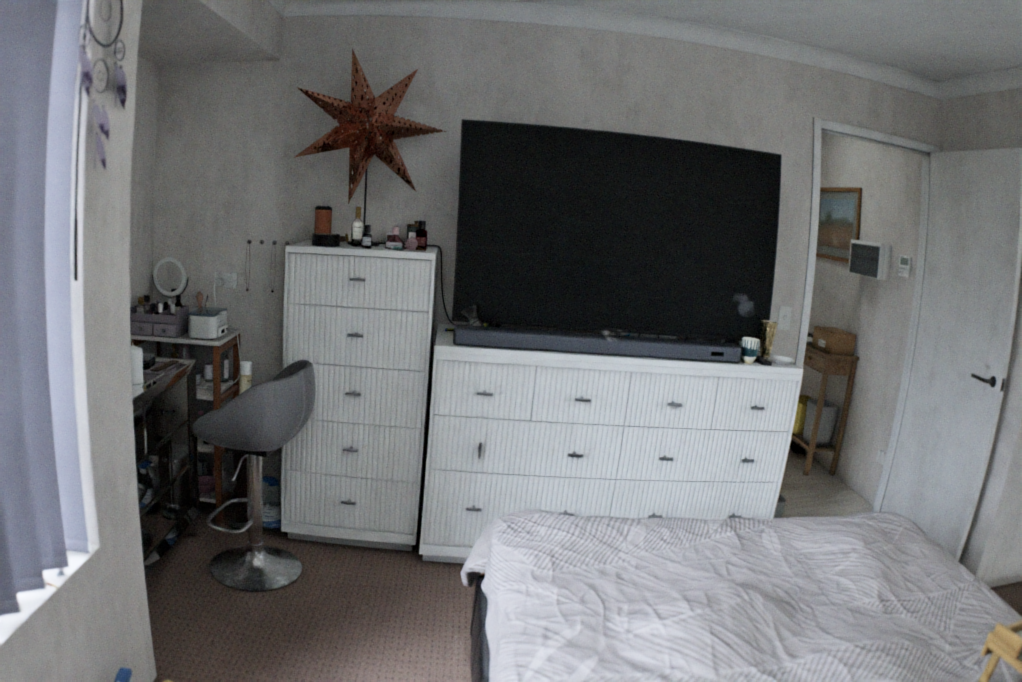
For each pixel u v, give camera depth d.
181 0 2.061
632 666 1.266
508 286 2.864
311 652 2.250
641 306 2.794
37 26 1.285
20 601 1.369
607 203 2.745
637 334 2.979
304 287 2.850
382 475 2.937
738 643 1.228
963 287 2.404
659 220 2.723
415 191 3.143
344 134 2.882
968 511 2.181
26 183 1.344
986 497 2.174
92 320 1.616
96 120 1.484
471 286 2.886
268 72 3.142
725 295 2.728
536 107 2.998
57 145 1.431
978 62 2.031
